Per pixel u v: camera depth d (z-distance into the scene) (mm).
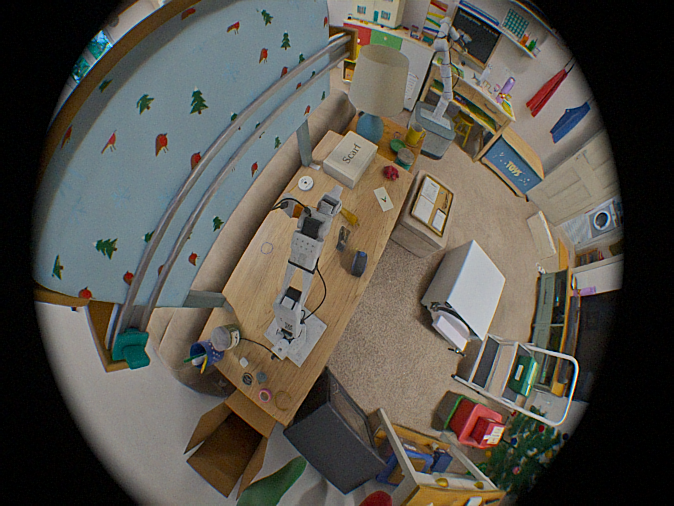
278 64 183
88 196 63
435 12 883
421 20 1036
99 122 54
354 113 1014
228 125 176
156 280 164
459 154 1635
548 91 626
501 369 1024
